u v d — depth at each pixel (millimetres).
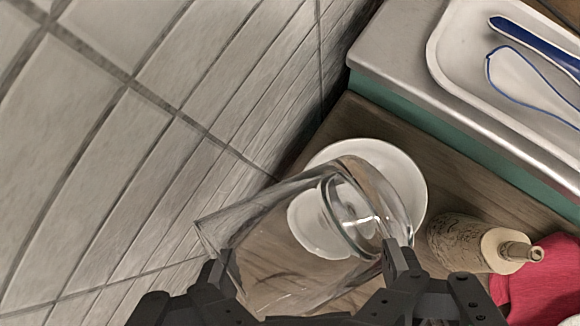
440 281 195
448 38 356
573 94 348
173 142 208
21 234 132
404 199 468
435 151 493
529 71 337
